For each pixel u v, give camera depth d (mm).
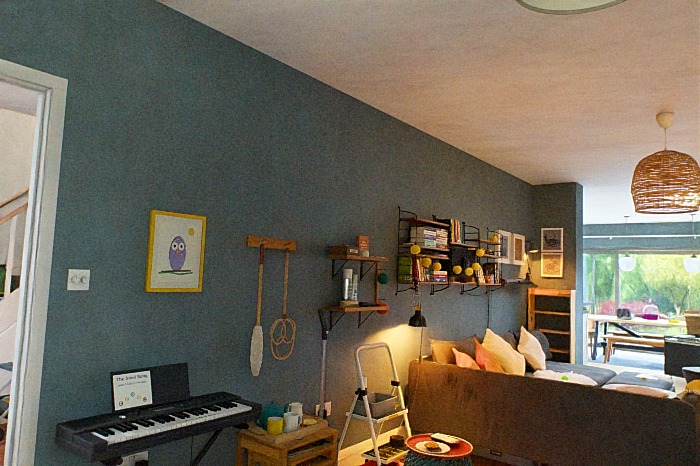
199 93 2614
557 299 6387
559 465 3301
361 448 3615
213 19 2592
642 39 2624
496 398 3585
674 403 2953
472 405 3688
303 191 3216
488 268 5295
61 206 2075
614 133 4275
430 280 4221
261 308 2918
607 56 2835
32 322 1973
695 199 3512
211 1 2418
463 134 4482
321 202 3351
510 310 5987
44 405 2010
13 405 1964
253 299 2872
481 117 3992
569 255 6347
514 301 6096
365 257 3421
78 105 2136
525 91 3408
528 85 3301
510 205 6054
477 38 2684
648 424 3017
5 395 4062
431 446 2933
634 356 9595
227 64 2760
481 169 5406
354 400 3196
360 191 3693
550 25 2518
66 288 2084
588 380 4774
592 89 3326
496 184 5725
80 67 2146
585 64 2950
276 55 2995
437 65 3046
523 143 4698
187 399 2407
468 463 2934
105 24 2234
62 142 2083
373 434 3120
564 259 6379
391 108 3862
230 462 2723
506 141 4653
